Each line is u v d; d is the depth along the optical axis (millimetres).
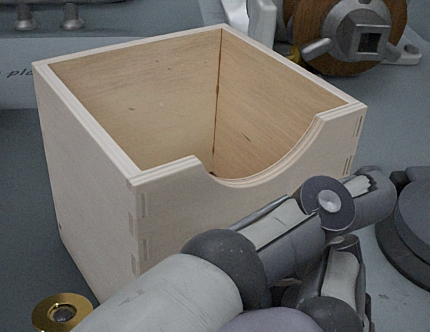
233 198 218
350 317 92
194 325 82
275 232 106
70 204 277
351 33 456
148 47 286
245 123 319
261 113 302
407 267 324
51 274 310
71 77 269
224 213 220
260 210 113
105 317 82
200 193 204
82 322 85
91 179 225
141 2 718
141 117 311
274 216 110
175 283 87
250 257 98
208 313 85
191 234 215
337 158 248
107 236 232
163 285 87
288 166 229
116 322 81
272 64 279
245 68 301
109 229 226
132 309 83
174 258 95
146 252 205
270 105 292
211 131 352
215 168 369
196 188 201
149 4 713
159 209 195
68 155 247
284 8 529
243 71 304
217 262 95
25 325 279
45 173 390
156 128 322
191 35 298
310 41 502
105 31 624
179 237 211
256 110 305
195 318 83
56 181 289
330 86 253
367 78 560
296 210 111
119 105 297
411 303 307
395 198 123
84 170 230
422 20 738
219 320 85
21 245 328
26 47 578
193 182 198
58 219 320
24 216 350
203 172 198
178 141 339
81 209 259
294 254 105
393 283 320
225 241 98
